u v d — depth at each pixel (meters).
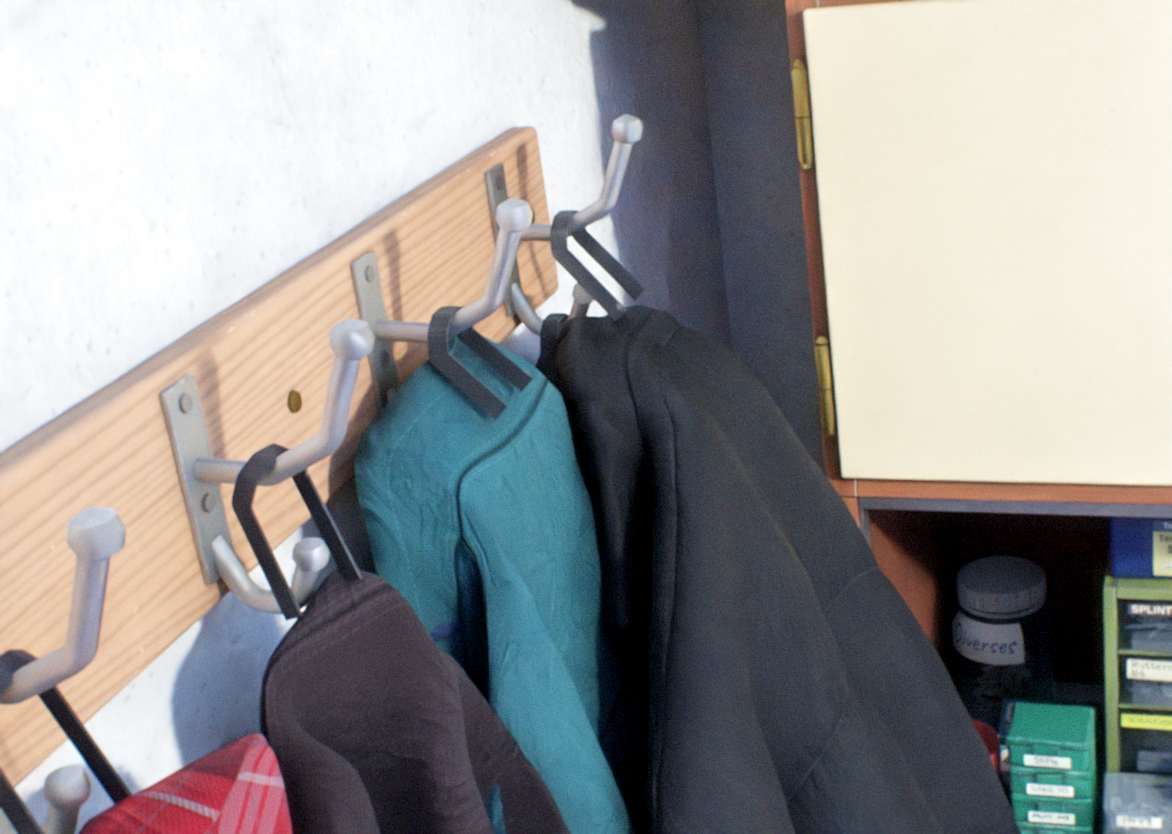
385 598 0.648
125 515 0.592
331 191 0.759
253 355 0.667
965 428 0.956
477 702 0.704
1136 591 1.070
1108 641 1.090
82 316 0.597
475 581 0.720
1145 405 0.916
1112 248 0.889
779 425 0.902
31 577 0.547
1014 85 0.872
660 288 1.188
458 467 0.714
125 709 0.623
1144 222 0.878
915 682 0.933
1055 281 0.906
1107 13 0.844
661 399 0.842
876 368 0.959
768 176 1.290
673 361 0.868
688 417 0.834
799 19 0.903
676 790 0.751
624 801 0.822
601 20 1.072
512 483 0.734
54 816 0.499
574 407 0.912
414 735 0.647
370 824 0.625
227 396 0.651
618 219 1.106
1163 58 0.844
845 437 0.982
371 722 0.646
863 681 0.910
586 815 0.738
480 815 0.659
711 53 1.267
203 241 0.666
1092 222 0.887
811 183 0.937
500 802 0.719
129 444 0.594
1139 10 0.838
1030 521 1.318
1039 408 0.937
